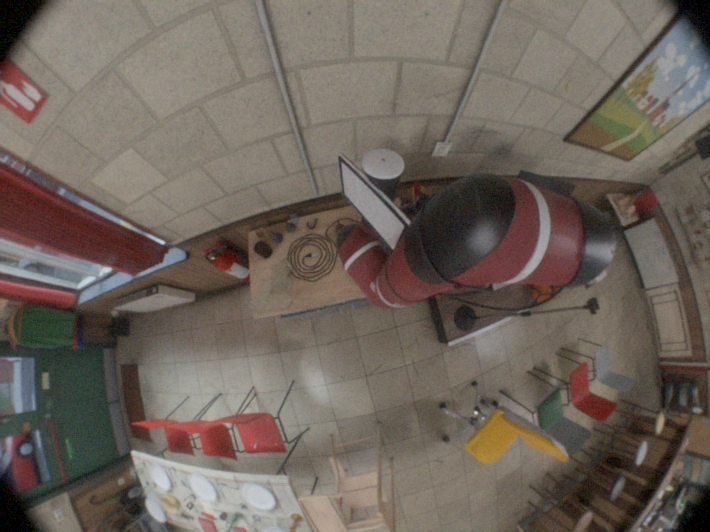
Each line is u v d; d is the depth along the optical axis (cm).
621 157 68.9
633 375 126.9
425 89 43.8
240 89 32.4
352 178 40.5
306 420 145.8
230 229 88.5
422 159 77.4
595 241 9.3
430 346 166.4
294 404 150.3
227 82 29.2
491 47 27.9
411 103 48.9
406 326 172.3
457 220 12.4
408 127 58.9
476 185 11.2
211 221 79.1
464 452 131.2
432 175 90.7
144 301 115.9
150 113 25.3
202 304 176.6
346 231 53.8
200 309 174.9
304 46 27.2
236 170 58.1
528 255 10.7
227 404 146.2
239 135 45.5
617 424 106.4
